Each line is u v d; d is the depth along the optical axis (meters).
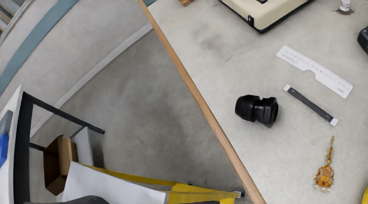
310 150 0.273
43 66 1.880
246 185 0.294
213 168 1.219
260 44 0.397
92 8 1.710
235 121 0.350
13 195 0.648
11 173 0.707
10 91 1.841
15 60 1.627
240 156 0.319
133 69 1.992
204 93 0.404
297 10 0.393
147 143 1.518
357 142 0.242
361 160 0.228
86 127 1.588
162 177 1.338
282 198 0.261
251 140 0.323
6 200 0.614
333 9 0.353
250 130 0.331
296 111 0.309
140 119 1.655
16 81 1.807
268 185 0.279
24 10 1.343
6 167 0.721
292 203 0.251
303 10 0.386
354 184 0.219
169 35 0.536
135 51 2.120
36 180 2.010
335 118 0.274
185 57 0.471
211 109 0.381
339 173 0.238
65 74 2.100
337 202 0.221
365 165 0.222
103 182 0.449
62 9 1.553
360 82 0.273
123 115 1.766
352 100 0.270
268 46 0.387
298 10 0.392
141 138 1.564
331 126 0.272
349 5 0.320
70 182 0.500
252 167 0.302
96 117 1.932
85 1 1.624
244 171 0.305
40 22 1.522
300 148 0.282
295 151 0.283
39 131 2.437
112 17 1.880
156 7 0.641
